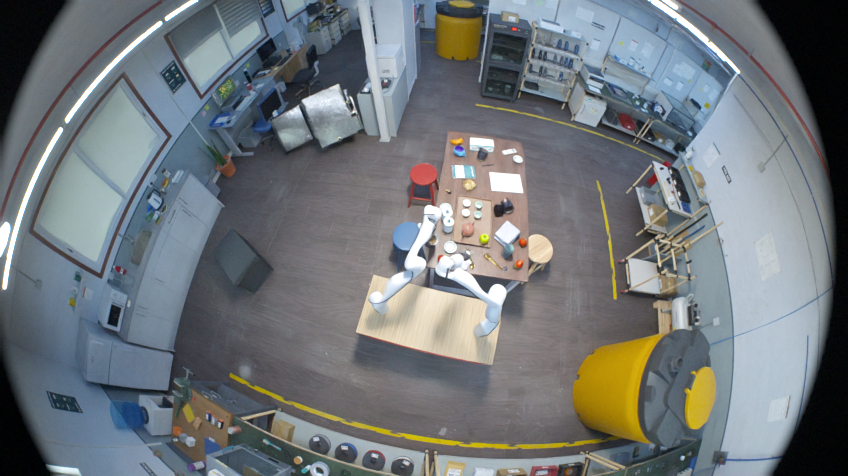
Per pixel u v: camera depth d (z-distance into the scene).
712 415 0.967
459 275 1.304
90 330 1.125
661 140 3.229
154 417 1.235
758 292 0.812
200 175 3.120
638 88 2.960
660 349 1.197
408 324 1.934
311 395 2.235
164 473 0.823
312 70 3.872
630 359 1.478
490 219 2.086
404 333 1.907
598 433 1.854
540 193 3.056
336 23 4.807
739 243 1.165
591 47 2.742
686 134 2.705
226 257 2.423
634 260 2.448
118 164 1.619
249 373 2.314
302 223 3.030
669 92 2.627
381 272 2.735
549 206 2.974
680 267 2.187
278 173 3.405
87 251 1.324
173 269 2.399
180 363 2.314
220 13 2.140
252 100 3.170
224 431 1.385
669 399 0.963
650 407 1.044
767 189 0.676
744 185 1.038
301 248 2.893
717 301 1.435
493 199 2.169
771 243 0.664
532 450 1.895
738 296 1.110
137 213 2.069
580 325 2.374
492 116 3.679
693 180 1.783
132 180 1.904
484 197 2.181
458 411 2.136
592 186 3.089
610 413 1.439
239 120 3.486
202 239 2.944
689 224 2.056
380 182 3.211
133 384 1.544
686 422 0.830
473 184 2.197
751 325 0.833
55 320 0.710
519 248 1.977
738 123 0.933
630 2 2.721
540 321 2.433
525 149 3.372
